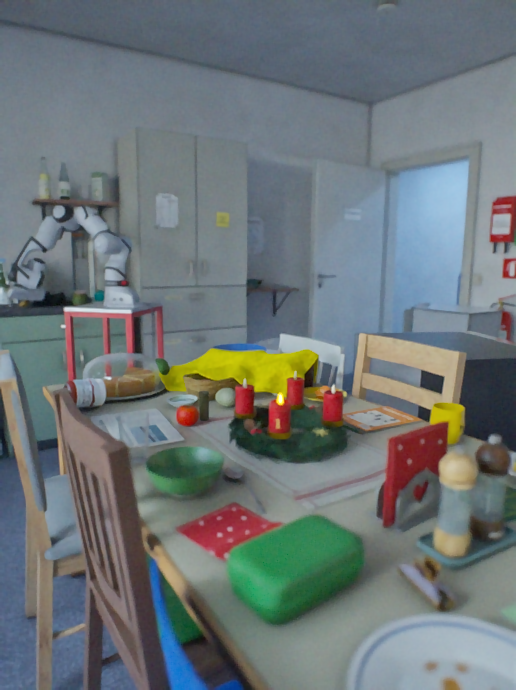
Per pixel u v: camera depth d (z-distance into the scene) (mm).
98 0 2695
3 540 2080
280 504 941
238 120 3855
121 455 746
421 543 790
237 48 3342
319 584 651
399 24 2956
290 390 1320
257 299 4201
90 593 1148
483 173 3637
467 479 740
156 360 1925
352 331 4424
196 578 720
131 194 3197
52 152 3192
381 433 1325
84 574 1867
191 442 1251
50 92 3130
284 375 1649
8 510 2329
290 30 3062
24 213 3161
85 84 3230
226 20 2936
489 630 587
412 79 3885
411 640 582
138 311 2593
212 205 3358
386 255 4549
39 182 3072
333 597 681
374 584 709
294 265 4351
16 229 3151
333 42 3229
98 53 3243
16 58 2999
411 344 1533
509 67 3390
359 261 4346
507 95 3422
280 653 582
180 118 3608
